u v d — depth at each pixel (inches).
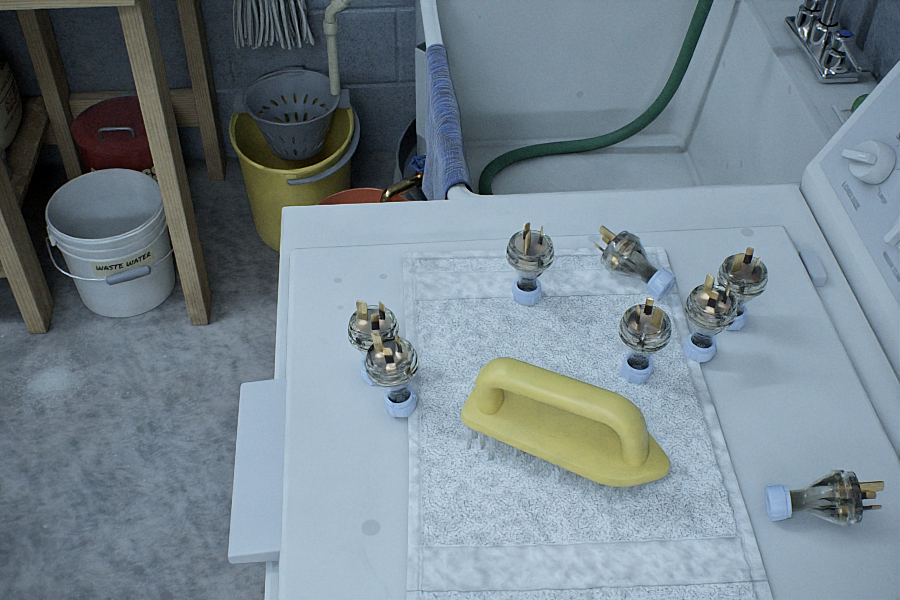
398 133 103.95
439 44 55.13
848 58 52.51
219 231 96.18
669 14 65.28
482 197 46.26
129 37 68.19
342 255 38.86
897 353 36.21
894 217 37.68
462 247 39.26
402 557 29.64
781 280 38.13
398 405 32.71
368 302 37.07
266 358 84.85
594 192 46.60
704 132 66.59
